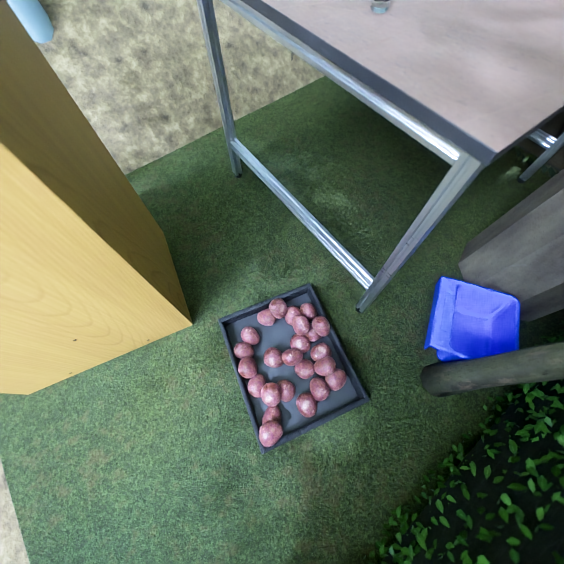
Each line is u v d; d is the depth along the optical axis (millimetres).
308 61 592
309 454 890
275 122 1604
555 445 589
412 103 449
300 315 974
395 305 1109
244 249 1227
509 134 404
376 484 853
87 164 624
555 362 546
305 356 1006
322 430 919
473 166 434
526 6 575
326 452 892
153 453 892
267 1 589
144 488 852
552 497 493
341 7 576
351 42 516
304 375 923
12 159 362
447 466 874
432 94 446
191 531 806
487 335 1022
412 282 1153
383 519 816
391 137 1542
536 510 498
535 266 900
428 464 876
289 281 1157
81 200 512
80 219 479
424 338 1051
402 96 456
